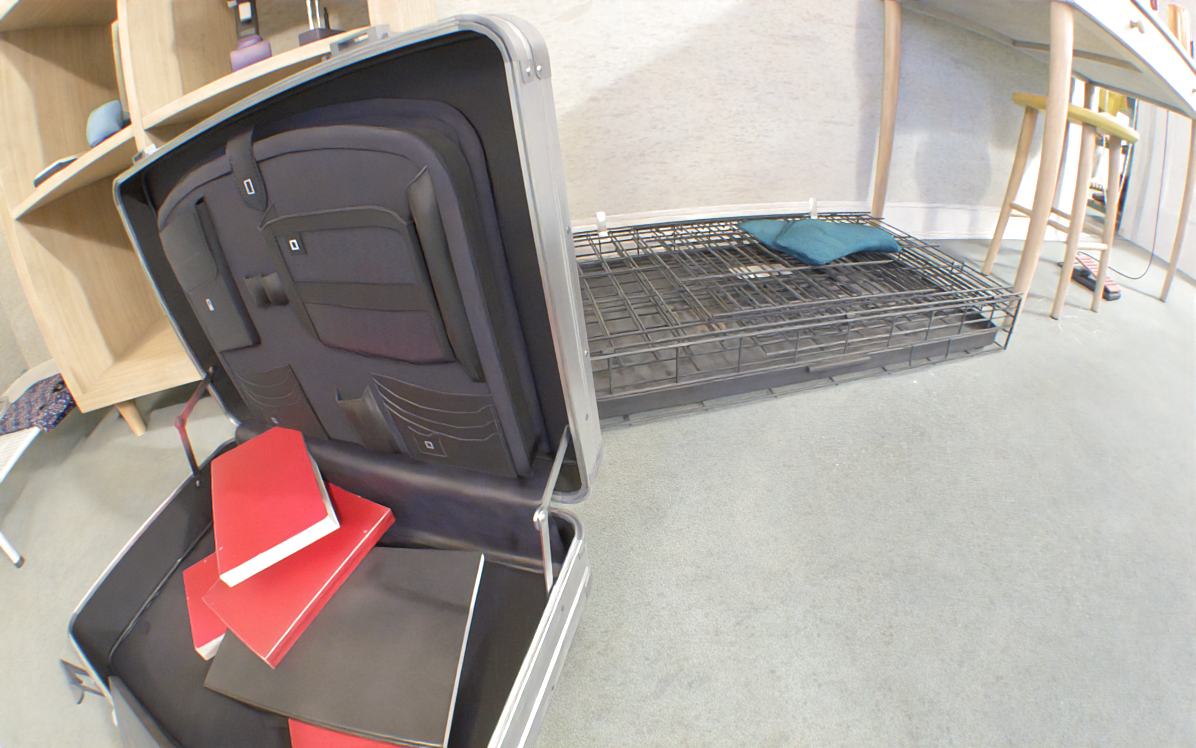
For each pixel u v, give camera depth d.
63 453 0.600
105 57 0.447
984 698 0.254
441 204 0.240
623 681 0.326
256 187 0.258
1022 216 0.819
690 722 0.293
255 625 0.302
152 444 0.608
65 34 0.309
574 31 0.756
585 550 0.356
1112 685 0.208
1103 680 0.217
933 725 0.251
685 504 0.468
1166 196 1.053
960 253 1.032
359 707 0.269
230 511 0.354
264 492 0.375
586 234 0.891
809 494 0.461
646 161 0.931
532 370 0.343
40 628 0.284
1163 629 0.218
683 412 0.569
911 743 0.245
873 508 0.434
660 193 0.976
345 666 0.295
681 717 0.297
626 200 0.972
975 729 0.236
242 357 0.397
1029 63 0.849
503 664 0.326
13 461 0.385
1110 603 0.271
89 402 0.523
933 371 0.615
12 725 0.156
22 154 0.309
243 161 0.246
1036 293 0.832
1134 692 0.190
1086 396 0.525
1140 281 0.936
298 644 0.307
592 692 0.320
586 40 0.770
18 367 0.722
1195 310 0.771
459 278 0.270
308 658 0.298
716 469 0.504
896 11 0.714
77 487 0.515
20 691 0.199
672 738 0.285
